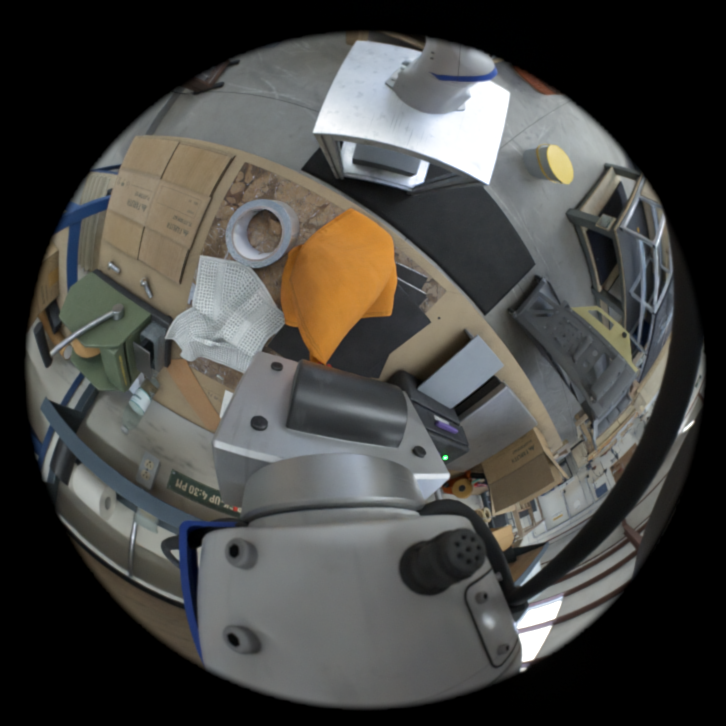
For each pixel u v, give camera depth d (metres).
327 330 0.181
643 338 0.703
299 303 0.227
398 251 0.311
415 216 0.958
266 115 0.439
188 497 0.430
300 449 0.065
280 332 0.346
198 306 0.306
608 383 0.528
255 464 0.056
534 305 1.182
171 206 0.185
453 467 0.711
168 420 0.531
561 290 1.198
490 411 0.492
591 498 2.869
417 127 0.232
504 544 0.739
